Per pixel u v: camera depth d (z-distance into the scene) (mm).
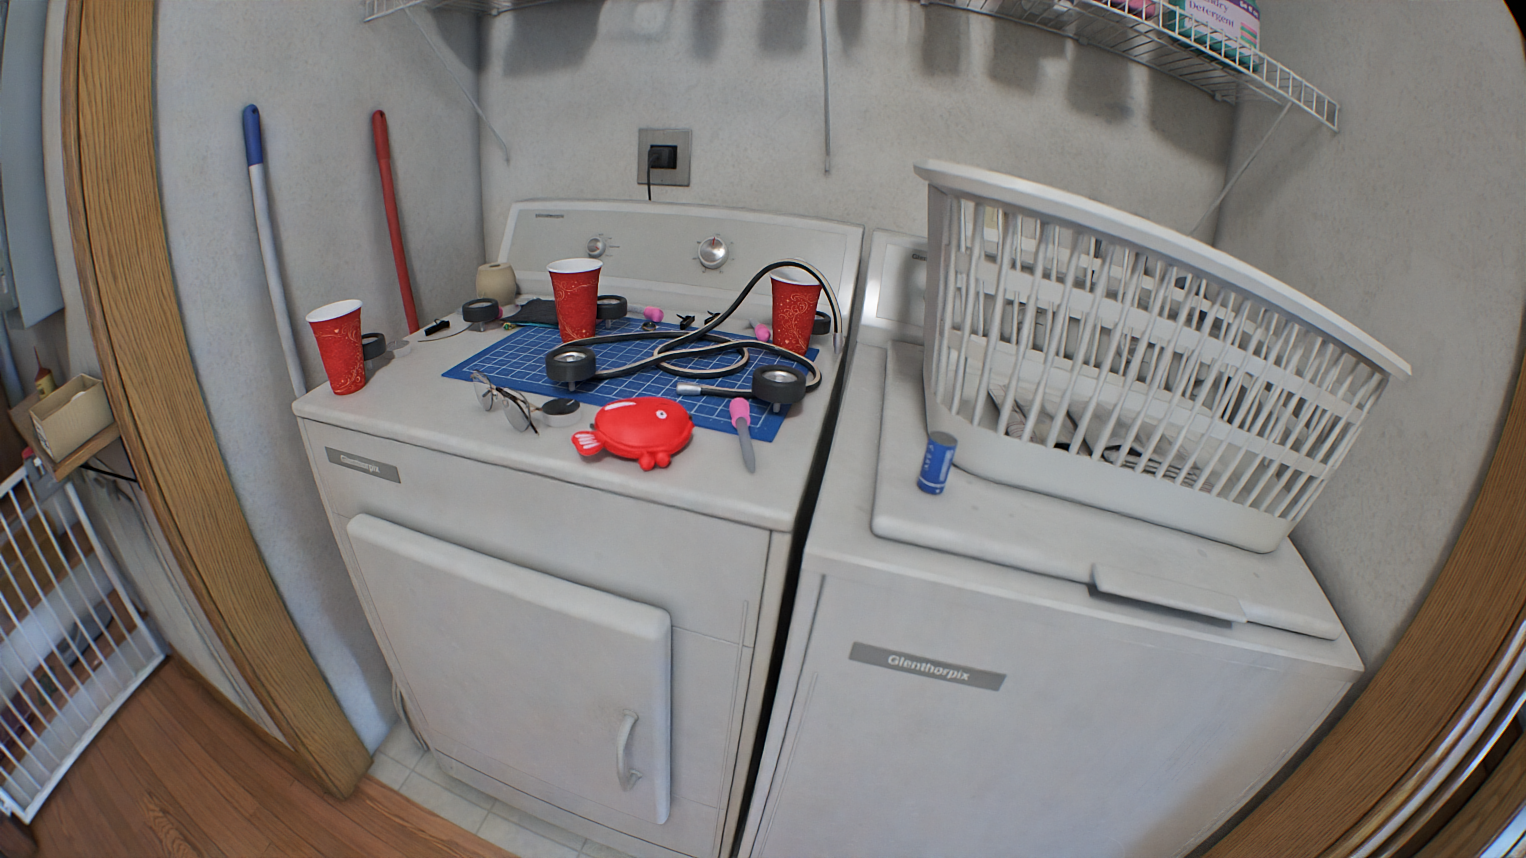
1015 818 572
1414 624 240
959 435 508
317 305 835
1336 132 327
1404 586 273
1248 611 374
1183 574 408
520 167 1125
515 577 614
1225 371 590
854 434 621
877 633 483
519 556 639
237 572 750
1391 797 206
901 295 842
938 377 510
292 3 526
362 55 715
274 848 909
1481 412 156
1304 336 295
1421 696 205
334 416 622
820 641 508
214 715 1144
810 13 804
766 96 917
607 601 595
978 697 487
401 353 763
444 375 703
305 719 932
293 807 1007
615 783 776
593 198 1028
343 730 1047
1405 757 204
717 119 967
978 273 412
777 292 744
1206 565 419
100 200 367
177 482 611
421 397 654
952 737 525
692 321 886
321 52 632
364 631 1118
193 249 558
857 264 870
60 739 769
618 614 582
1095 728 464
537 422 608
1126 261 607
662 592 595
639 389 678
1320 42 286
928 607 452
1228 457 581
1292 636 361
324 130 714
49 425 412
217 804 945
